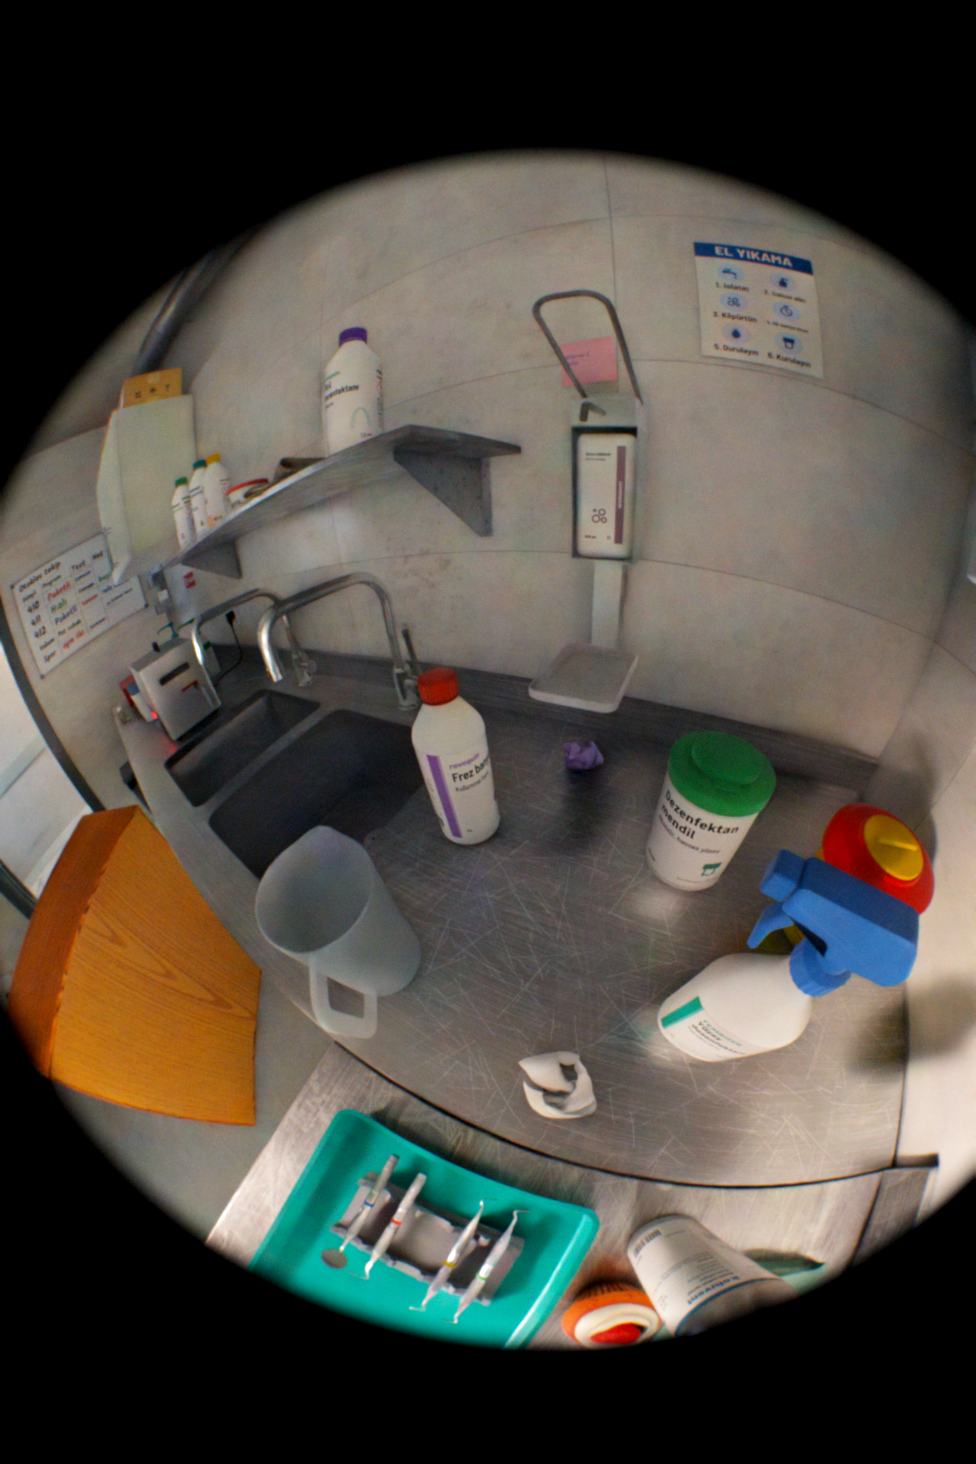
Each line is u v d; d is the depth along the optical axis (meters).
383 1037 0.245
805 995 0.127
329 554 0.631
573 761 0.521
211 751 0.716
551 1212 0.116
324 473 0.298
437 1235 0.085
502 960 0.321
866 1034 0.195
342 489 0.474
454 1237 0.086
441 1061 0.234
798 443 0.261
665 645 0.513
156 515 0.510
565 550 0.480
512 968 0.314
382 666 0.750
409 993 0.286
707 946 0.321
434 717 0.335
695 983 0.204
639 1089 0.212
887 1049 0.170
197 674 0.652
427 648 0.695
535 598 0.547
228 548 0.709
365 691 0.772
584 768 0.544
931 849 0.267
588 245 0.136
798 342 0.161
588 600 0.517
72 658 0.719
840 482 0.265
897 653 0.350
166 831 0.407
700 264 0.122
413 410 0.388
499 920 0.358
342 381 0.233
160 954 0.473
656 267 0.147
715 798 0.286
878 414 0.175
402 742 0.705
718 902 0.362
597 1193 0.131
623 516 0.359
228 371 0.323
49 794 0.920
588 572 0.489
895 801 0.375
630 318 0.221
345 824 0.731
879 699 0.401
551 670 0.478
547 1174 0.149
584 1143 0.173
